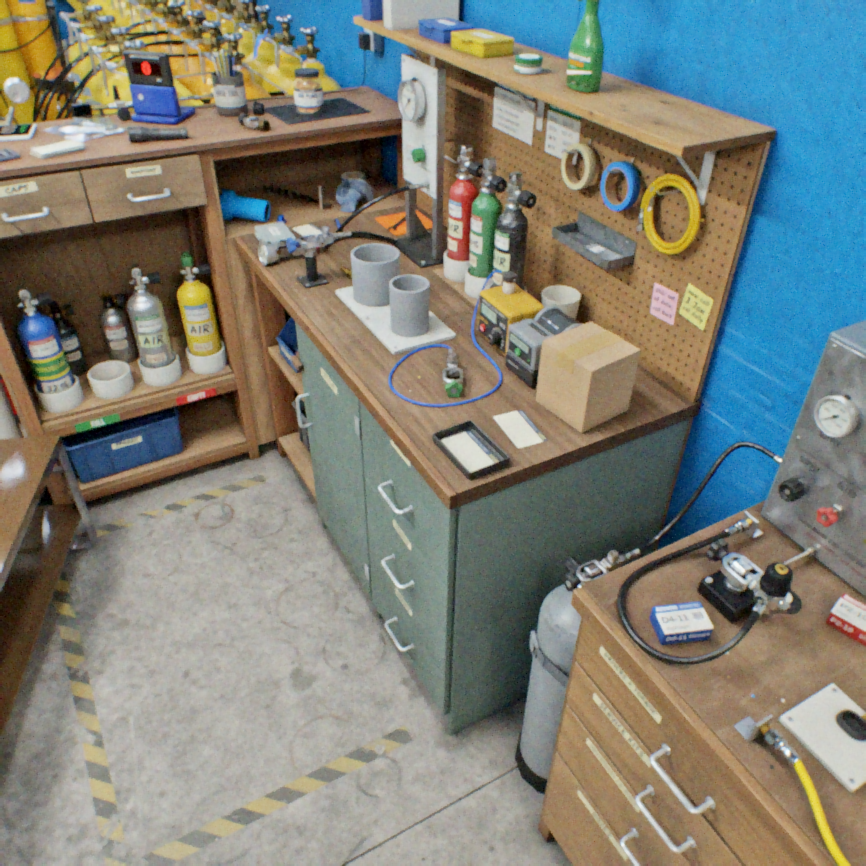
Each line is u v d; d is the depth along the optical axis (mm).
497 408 1686
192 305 2513
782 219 1404
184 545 2561
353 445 1968
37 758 1954
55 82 2942
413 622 1959
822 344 1407
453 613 1726
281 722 2050
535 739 1812
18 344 2607
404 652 2120
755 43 1347
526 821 1854
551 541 1747
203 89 2795
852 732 1052
